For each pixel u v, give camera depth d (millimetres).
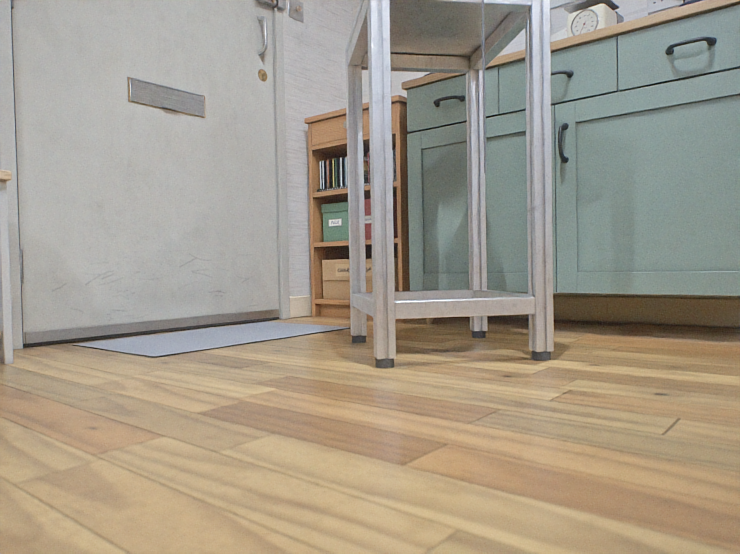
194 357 1395
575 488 544
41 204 1666
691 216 1489
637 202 1571
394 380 1069
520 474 582
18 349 1602
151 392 1006
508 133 1796
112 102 1827
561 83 1685
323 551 433
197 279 2068
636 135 1567
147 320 1920
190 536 462
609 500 515
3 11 1577
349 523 479
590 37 1617
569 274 1688
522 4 1224
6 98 1583
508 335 1698
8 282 1347
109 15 1819
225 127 2160
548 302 1245
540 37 1236
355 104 1583
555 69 1695
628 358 1259
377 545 441
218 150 2136
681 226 1504
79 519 497
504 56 1784
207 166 2100
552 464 609
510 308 1234
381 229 1185
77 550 442
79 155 1749
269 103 2325
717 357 1249
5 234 1342
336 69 2630
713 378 1031
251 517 494
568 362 1223
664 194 1528
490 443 684
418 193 2018
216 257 2130
